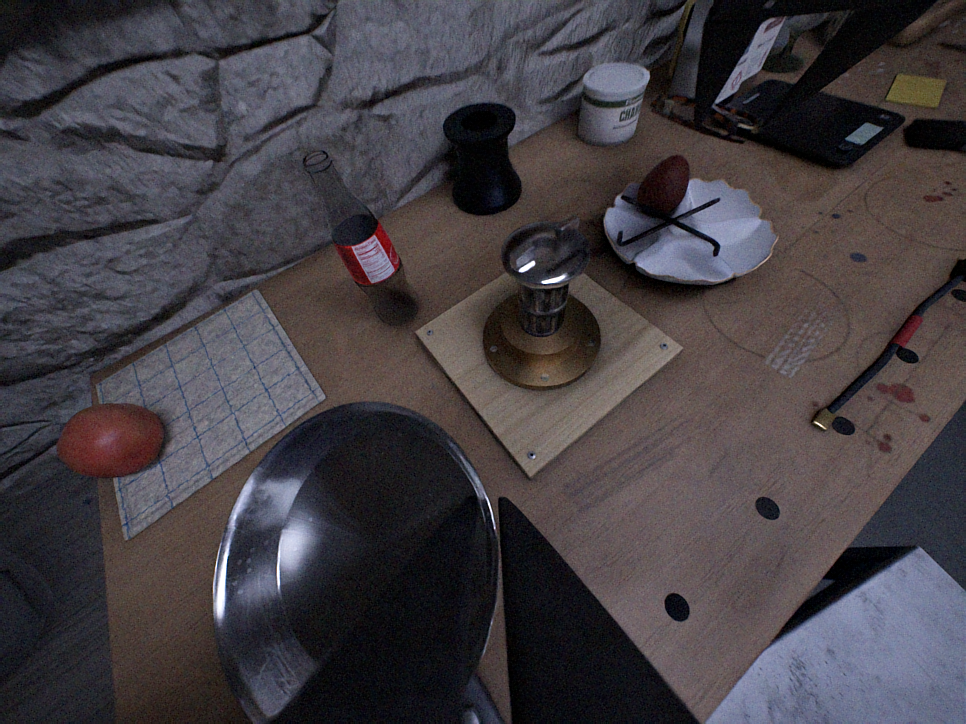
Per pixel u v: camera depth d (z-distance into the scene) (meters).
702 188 0.489
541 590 0.104
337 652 0.082
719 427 0.340
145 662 0.296
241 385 0.430
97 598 0.437
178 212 0.416
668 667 0.257
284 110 0.412
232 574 0.179
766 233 0.429
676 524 0.303
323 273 0.522
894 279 0.402
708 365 0.375
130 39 0.313
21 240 0.355
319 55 0.398
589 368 0.364
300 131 0.436
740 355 0.377
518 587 0.106
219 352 0.462
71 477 0.529
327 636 0.181
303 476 0.212
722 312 0.407
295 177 0.466
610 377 0.362
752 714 0.344
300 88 0.408
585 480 0.330
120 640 0.307
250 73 0.374
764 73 0.667
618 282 0.448
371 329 0.456
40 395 0.456
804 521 0.293
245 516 0.188
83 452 0.327
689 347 0.389
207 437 0.398
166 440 0.403
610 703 0.069
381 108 0.474
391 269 0.377
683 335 0.397
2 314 0.383
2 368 0.414
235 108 0.385
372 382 0.414
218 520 0.351
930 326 0.368
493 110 0.490
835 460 0.314
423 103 0.502
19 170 0.324
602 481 0.328
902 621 0.366
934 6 0.643
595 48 0.616
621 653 0.081
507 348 0.372
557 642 0.084
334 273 0.519
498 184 0.521
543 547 0.128
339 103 0.441
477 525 0.182
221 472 0.375
